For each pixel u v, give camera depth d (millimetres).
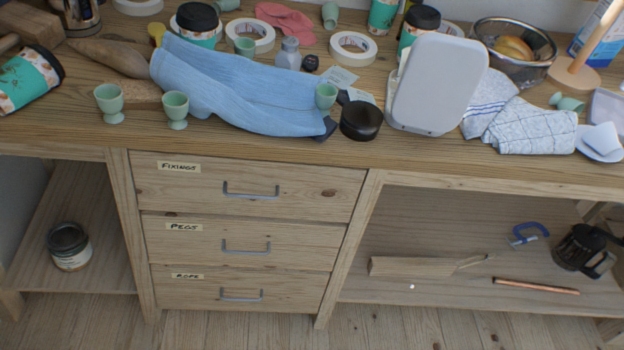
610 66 1341
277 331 1616
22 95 864
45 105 912
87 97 944
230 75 1010
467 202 1902
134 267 1304
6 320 1506
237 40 1054
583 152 1033
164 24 1159
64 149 969
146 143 915
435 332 1705
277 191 1052
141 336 1541
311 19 1284
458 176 1068
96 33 1089
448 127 963
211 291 1423
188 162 1002
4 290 1419
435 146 1003
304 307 1521
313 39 1209
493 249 1759
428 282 1618
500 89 1090
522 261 1742
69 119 896
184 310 1619
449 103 924
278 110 1003
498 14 1398
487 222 1846
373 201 1120
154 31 1057
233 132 940
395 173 1054
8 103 849
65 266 1425
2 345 1467
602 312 1647
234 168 1020
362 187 1084
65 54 1024
